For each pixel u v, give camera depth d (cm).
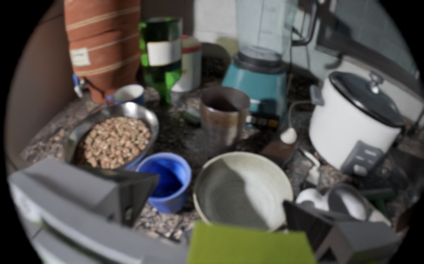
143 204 10.2
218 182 33.3
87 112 50.3
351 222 6.4
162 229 28.1
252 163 33.1
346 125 31.5
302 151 42.5
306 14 46.4
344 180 36.7
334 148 35.8
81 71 41.6
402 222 23.6
